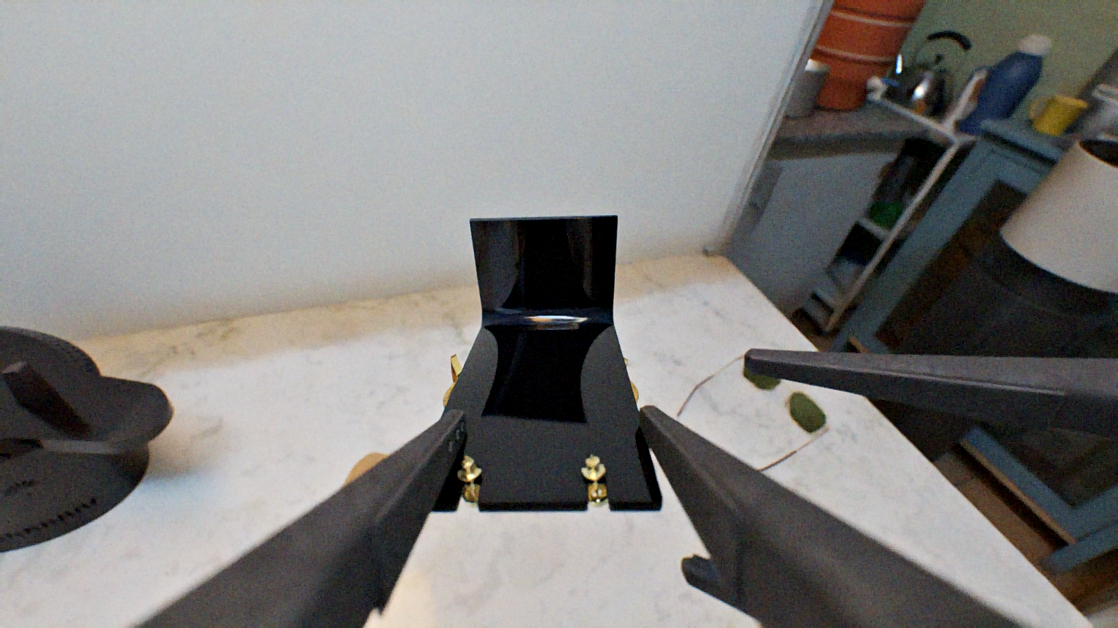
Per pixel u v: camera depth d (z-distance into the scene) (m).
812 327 1.920
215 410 0.559
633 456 0.124
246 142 0.527
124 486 0.471
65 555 0.435
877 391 0.137
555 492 0.112
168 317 0.632
